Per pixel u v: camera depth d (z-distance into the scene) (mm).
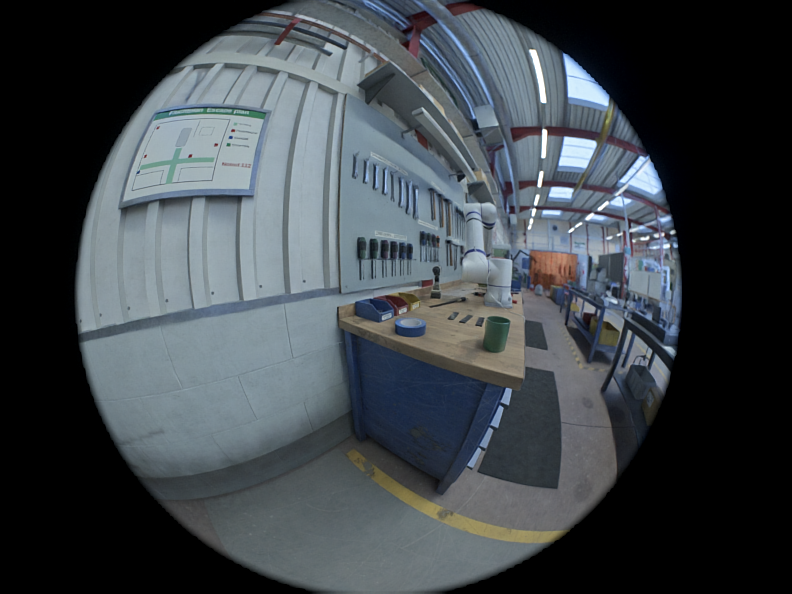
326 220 746
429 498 504
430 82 977
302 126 538
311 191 685
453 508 408
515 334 562
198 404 364
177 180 251
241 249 497
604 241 7210
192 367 370
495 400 373
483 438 487
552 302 4394
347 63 533
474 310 923
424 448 612
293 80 414
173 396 286
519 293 1419
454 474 464
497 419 451
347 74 574
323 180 715
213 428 390
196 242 371
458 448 493
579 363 1231
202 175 319
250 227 507
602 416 415
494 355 443
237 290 527
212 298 457
